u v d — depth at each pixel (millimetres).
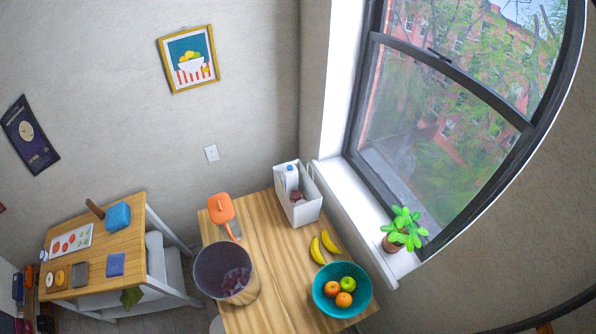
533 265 213
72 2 254
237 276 930
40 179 641
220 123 1064
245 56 850
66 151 683
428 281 562
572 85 82
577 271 97
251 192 1579
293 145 1400
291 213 1032
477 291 368
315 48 783
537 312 176
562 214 150
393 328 837
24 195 589
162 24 579
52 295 556
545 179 185
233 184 1441
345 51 729
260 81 979
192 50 721
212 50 754
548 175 177
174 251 1545
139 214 990
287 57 931
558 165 153
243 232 1110
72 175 786
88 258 775
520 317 221
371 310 835
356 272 899
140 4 464
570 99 96
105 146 815
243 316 826
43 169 618
